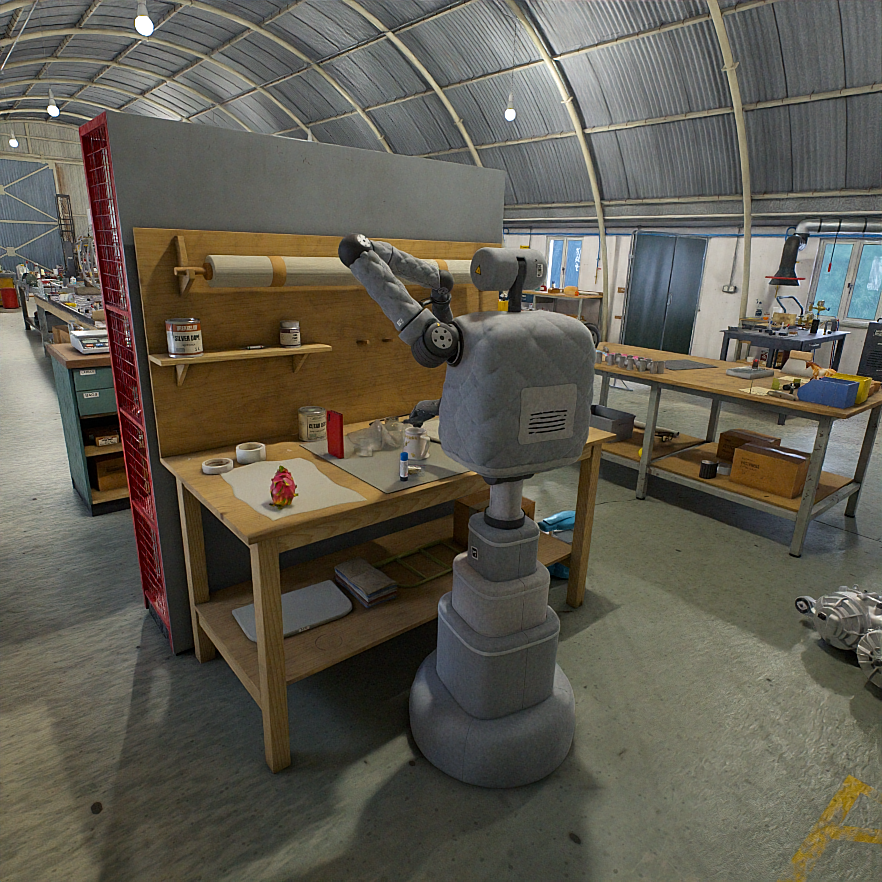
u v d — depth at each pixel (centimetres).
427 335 156.8
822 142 718.2
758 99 729.9
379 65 1051.2
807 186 760.7
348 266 159.2
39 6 845.9
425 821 173.8
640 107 836.1
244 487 188.4
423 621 223.2
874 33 608.7
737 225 890.6
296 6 942.8
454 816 175.6
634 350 480.8
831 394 314.8
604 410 474.3
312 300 233.6
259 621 172.8
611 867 162.5
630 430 453.5
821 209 762.0
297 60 1142.8
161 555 224.1
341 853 163.8
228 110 1505.5
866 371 728.7
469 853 165.0
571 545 301.3
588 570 314.7
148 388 206.0
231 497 180.9
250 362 223.8
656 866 163.2
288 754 189.2
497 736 182.9
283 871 158.6
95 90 1609.9
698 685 232.8
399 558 262.3
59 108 1828.9
